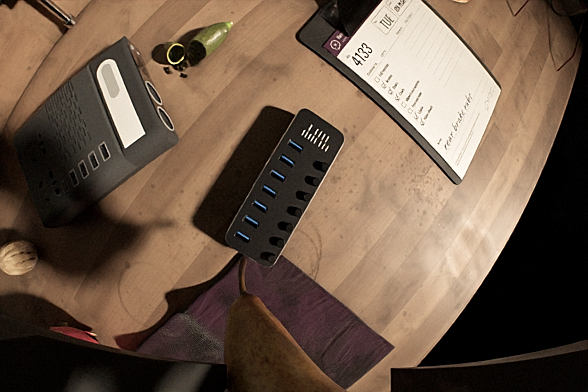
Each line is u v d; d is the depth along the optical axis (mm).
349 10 173
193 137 182
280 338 87
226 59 180
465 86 197
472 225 211
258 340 84
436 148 197
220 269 190
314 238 195
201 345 189
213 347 188
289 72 185
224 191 187
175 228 185
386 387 214
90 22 163
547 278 1334
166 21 172
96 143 145
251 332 88
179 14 173
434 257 208
